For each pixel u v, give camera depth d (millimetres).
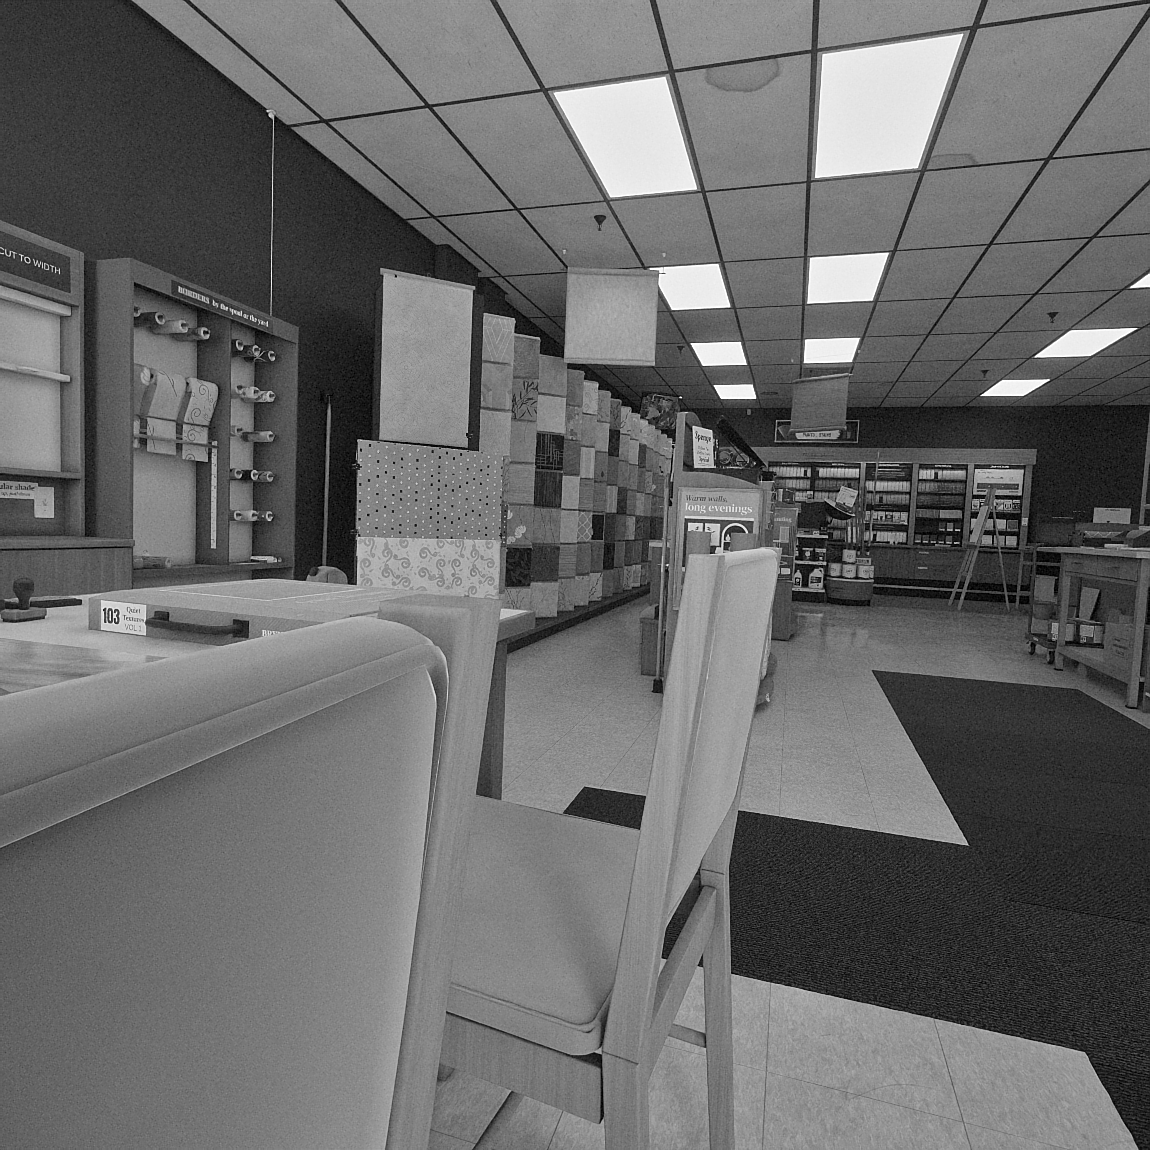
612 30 3037
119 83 2975
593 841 1031
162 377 3053
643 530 9812
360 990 137
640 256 5572
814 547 10015
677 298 6568
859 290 6155
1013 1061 1314
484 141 3971
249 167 3679
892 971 1557
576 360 5531
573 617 6468
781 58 3175
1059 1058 1327
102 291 2807
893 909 1815
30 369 2582
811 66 3217
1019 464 10973
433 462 4036
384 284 4106
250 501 3795
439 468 4061
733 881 1923
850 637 6571
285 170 3929
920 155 3940
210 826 94
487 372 4807
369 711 139
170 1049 86
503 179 4403
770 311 6832
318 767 119
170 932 86
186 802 92
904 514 11538
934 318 6848
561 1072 686
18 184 2622
